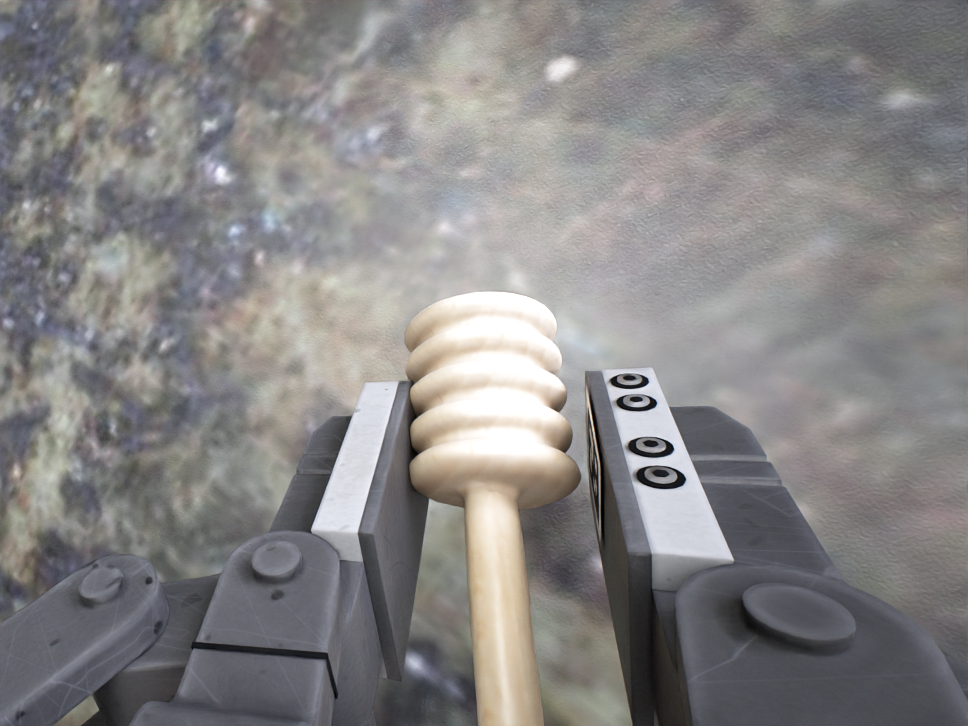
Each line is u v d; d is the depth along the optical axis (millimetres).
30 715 58
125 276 194
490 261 142
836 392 112
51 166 215
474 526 79
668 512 56
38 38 226
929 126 110
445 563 139
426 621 140
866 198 113
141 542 180
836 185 115
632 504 58
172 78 193
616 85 133
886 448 108
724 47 125
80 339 200
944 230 108
